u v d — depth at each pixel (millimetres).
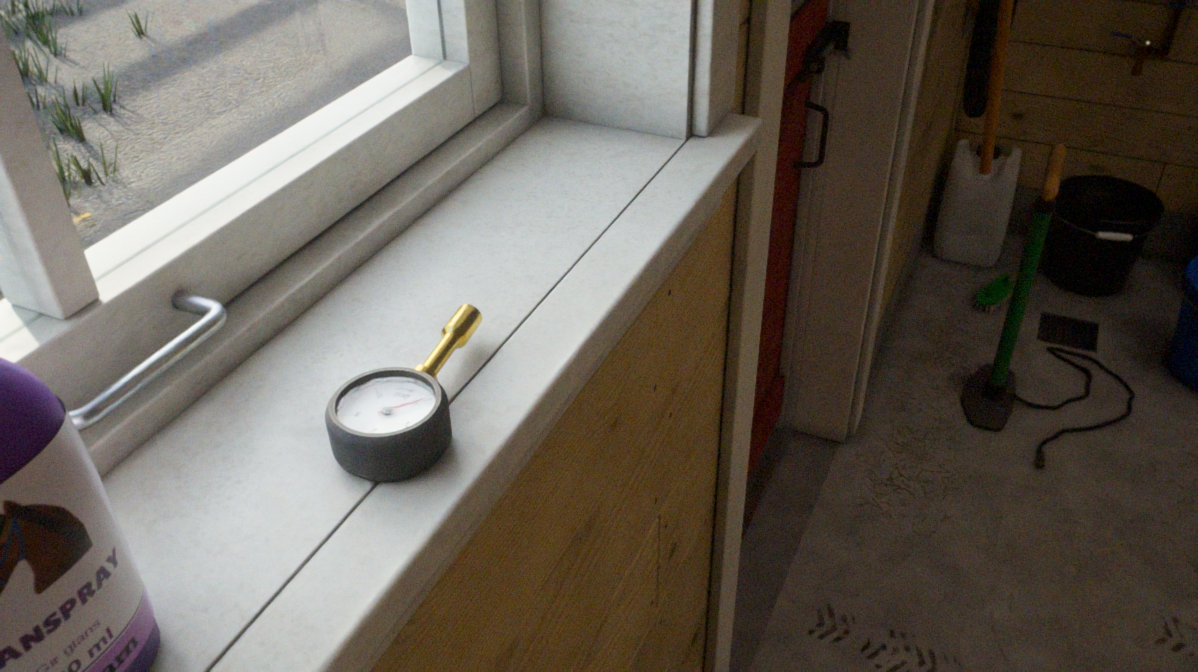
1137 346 2707
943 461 2356
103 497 369
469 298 624
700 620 1325
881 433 2438
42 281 480
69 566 352
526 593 720
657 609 1098
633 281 640
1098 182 2949
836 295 2197
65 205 477
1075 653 1923
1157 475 2309
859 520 2209
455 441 517
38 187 462
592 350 599
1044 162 3043
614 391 793
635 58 785
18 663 345
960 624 1981
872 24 1853
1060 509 2227
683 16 750
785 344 2309
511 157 783
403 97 712
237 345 568
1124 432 2429
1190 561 2102
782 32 934
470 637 647
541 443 680
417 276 645
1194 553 2119
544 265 654
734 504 1257
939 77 2470
